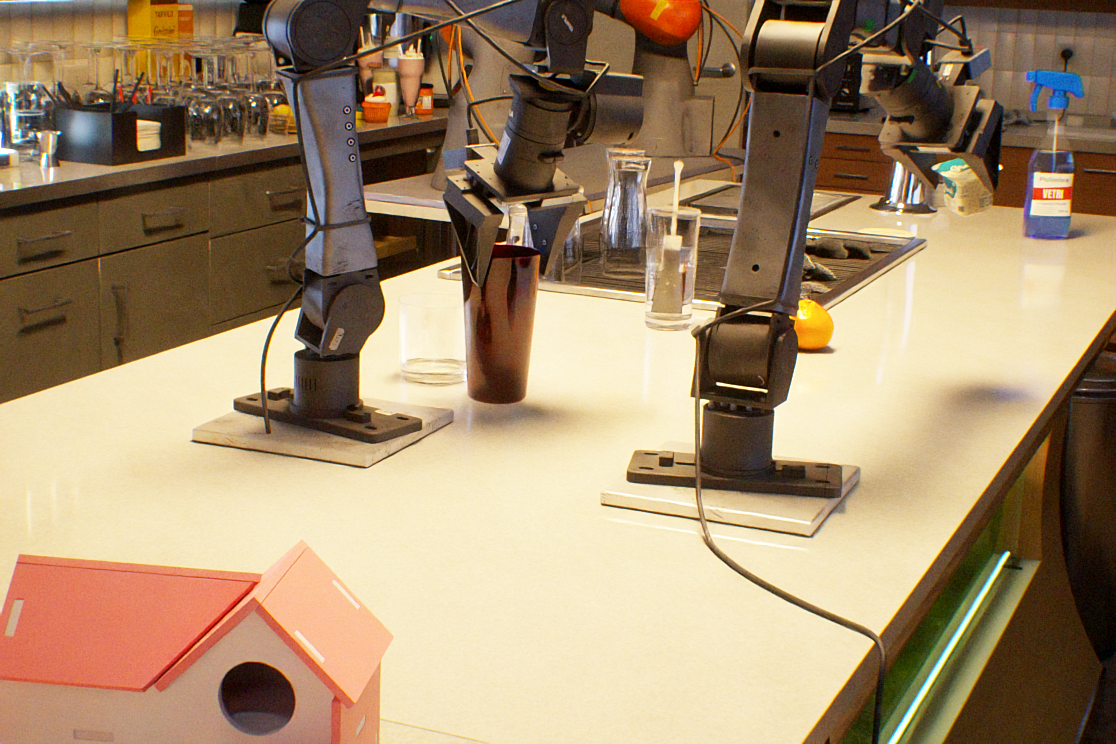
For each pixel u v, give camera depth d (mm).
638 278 2915
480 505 1577
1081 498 3819
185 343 3869
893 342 2287
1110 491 3831
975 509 1641
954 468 1743
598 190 4026
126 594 973
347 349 1740
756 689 1211
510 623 1310
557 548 1474
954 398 2014
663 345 2222
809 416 1914
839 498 1618
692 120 4706
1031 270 2841
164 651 954
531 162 1817
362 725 991
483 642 1273
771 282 1599
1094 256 2995
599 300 2481
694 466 1636
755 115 1616
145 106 3796
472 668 1228
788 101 1602
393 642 1267
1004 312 2504
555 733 1133
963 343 2297
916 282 2703
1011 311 2512
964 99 1945
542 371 2067
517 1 1663
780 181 1611
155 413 1831
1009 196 6708
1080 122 6940
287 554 1000
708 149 4711
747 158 1625
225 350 2111
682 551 1478
